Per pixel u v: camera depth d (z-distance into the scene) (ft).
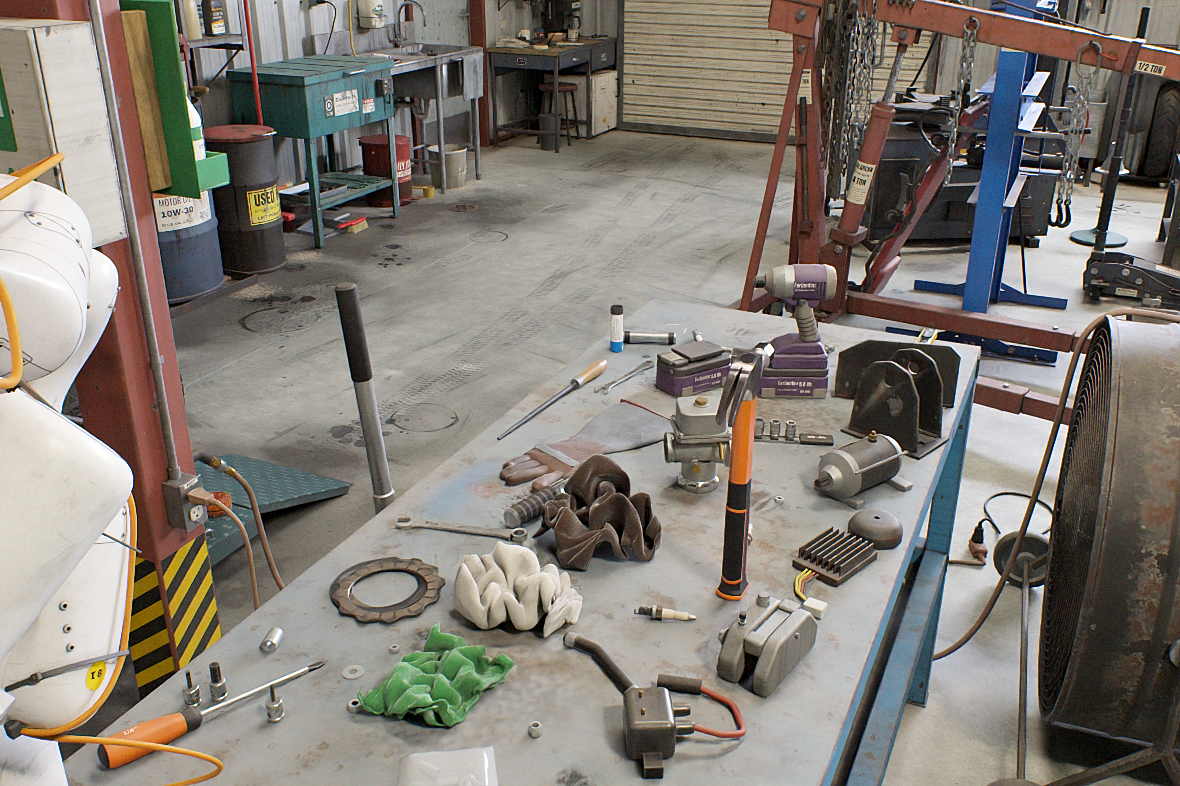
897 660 6.657
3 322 2.056
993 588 9.777
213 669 3.941
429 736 3.828
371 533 5.076
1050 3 13.461
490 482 5.532
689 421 5.252
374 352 14.972
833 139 13.922
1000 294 16.988
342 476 11.685
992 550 10.359
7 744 2.871
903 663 6.631
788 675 4.139
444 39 26.136
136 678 7.849
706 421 5.258
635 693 3.794
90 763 3.704
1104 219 16.923
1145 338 7.038
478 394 13.678
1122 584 6.365
